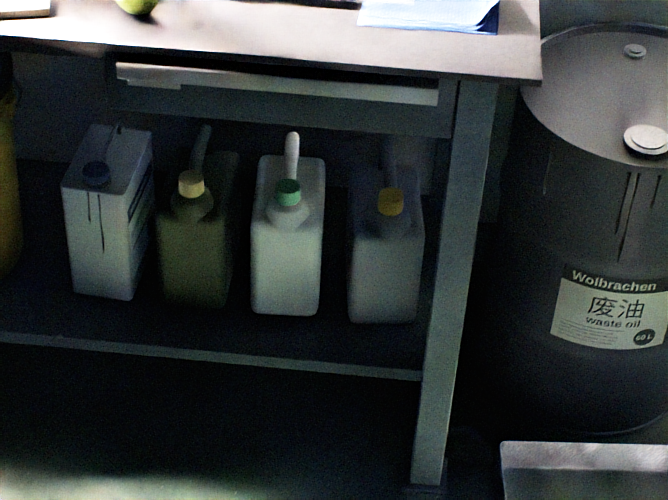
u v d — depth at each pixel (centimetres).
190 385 241.5
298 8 177.1
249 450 231.2
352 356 223.0
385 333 227.2
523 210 215.8
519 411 238.7
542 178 208.2
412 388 243.3
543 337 224.6
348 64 168.5
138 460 228.5
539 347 227.3
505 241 224.9
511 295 227.3
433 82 170.9
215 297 226.6
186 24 173.2
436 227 247.7
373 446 233.0
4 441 230.3
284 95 176.4
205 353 222.9
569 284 215.3
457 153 179.9
